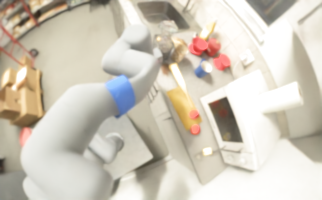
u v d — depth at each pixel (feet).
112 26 5.754
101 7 6.057
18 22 2.965
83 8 5.808
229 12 1.879
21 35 4.274
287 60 1.188
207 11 2.411
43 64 4.411
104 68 0.834
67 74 4.626
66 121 0.388
